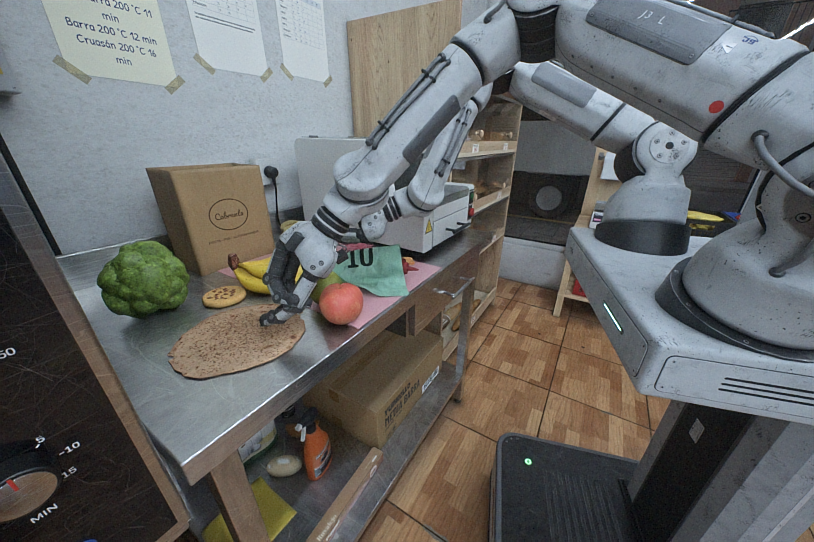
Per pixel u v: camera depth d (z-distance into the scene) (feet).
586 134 2.214
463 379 4.869
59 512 0.845
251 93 3.203
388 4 4.574
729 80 0.934
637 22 1.062
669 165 1.966
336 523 2.807
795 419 1.093
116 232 2.545
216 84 2.914
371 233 2.298
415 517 3.533
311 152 3.265
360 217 1.654
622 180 2.313
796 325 0.978
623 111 2.038
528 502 2.916
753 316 1.037
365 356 4.128
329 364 1.695
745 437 1.794
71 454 0.838
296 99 3.655
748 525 1.790
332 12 3.799
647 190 1.984
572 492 3.005
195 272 2.630
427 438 4.460
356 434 3.682
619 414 4.907
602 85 1.245
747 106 0.912
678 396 1.171
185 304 2.142
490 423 4.714
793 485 1.606
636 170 2.077
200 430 1.235
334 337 1.819
